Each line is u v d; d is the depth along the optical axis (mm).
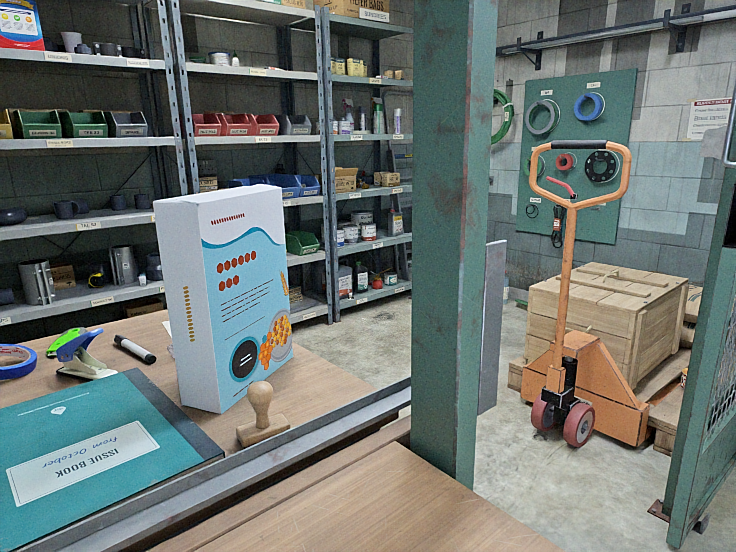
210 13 2824
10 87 2378
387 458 564
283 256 774
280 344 788
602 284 2278
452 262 486
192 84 2923
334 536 455
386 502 496
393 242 3653
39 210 2557
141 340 914
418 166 496
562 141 1741
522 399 2403
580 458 1959
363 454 572
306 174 3566
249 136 2749
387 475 536
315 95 3480
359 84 3515
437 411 547
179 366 665
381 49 3773
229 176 3190
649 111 2869
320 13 3187
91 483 506
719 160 2657
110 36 2603
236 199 650
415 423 581
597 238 3235
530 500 1740
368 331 3284
